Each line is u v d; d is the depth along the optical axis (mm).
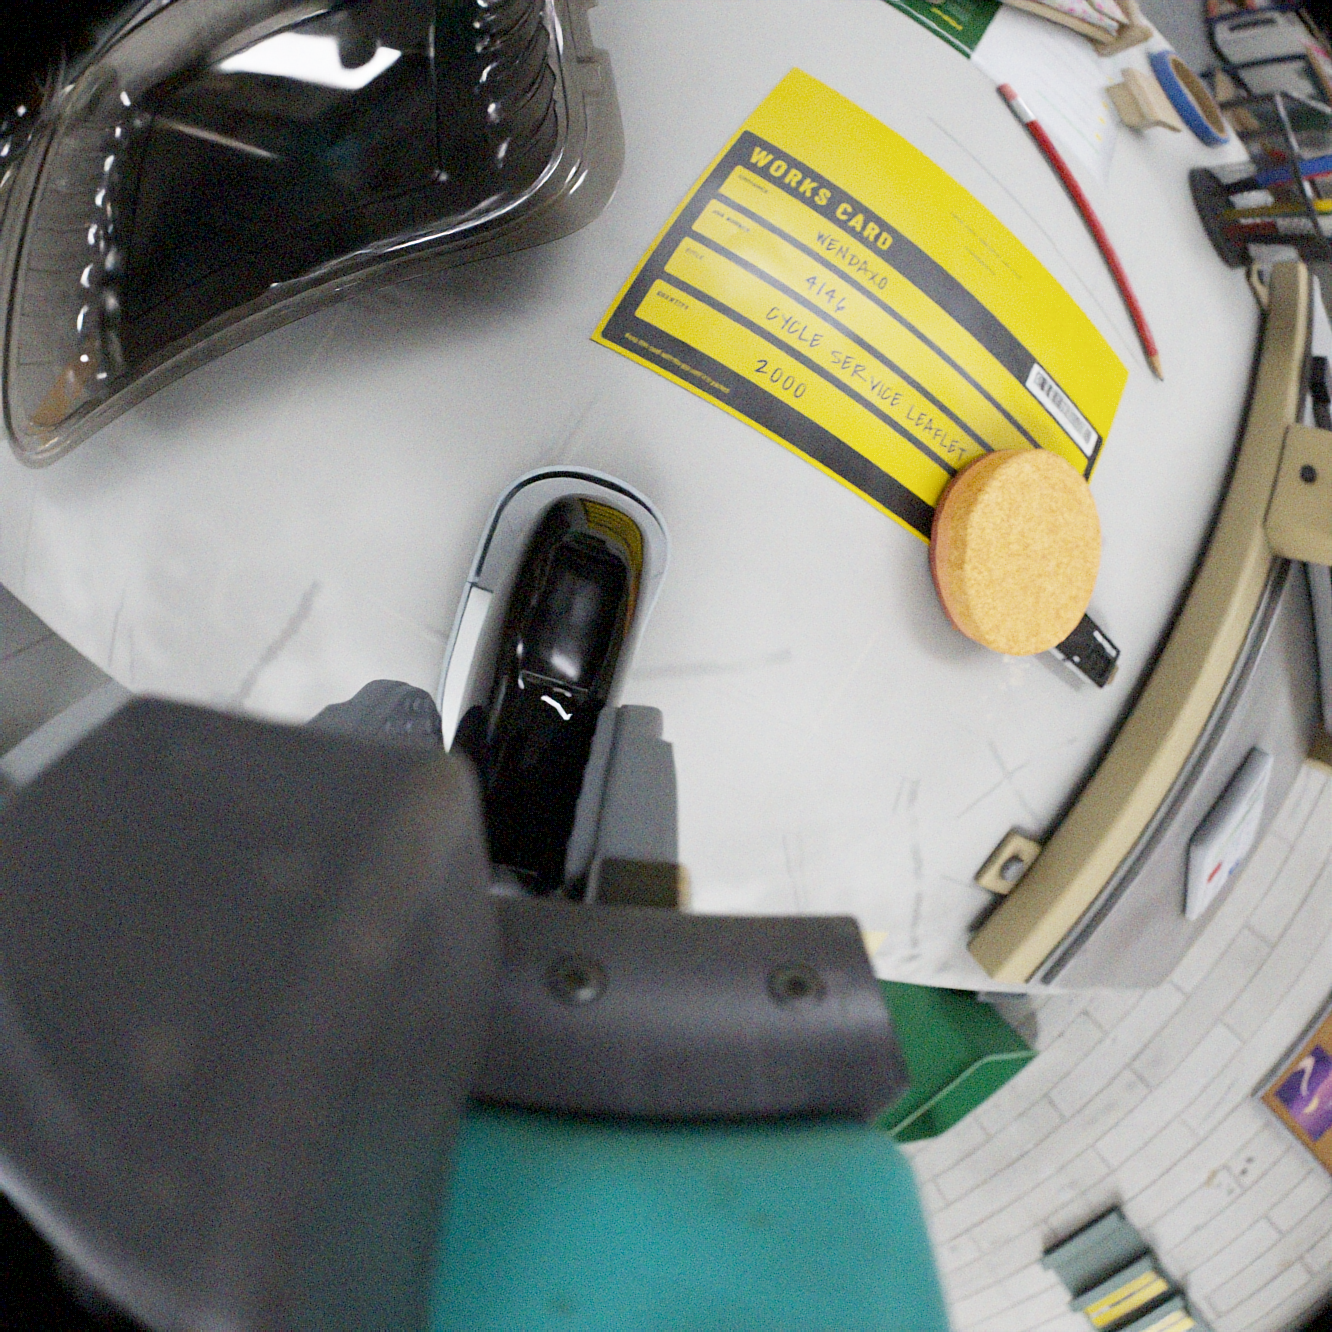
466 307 134
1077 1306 407
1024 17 111
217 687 147
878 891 252
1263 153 640
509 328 140
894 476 185
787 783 216
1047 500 175
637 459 163
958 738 232
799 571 188
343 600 153
